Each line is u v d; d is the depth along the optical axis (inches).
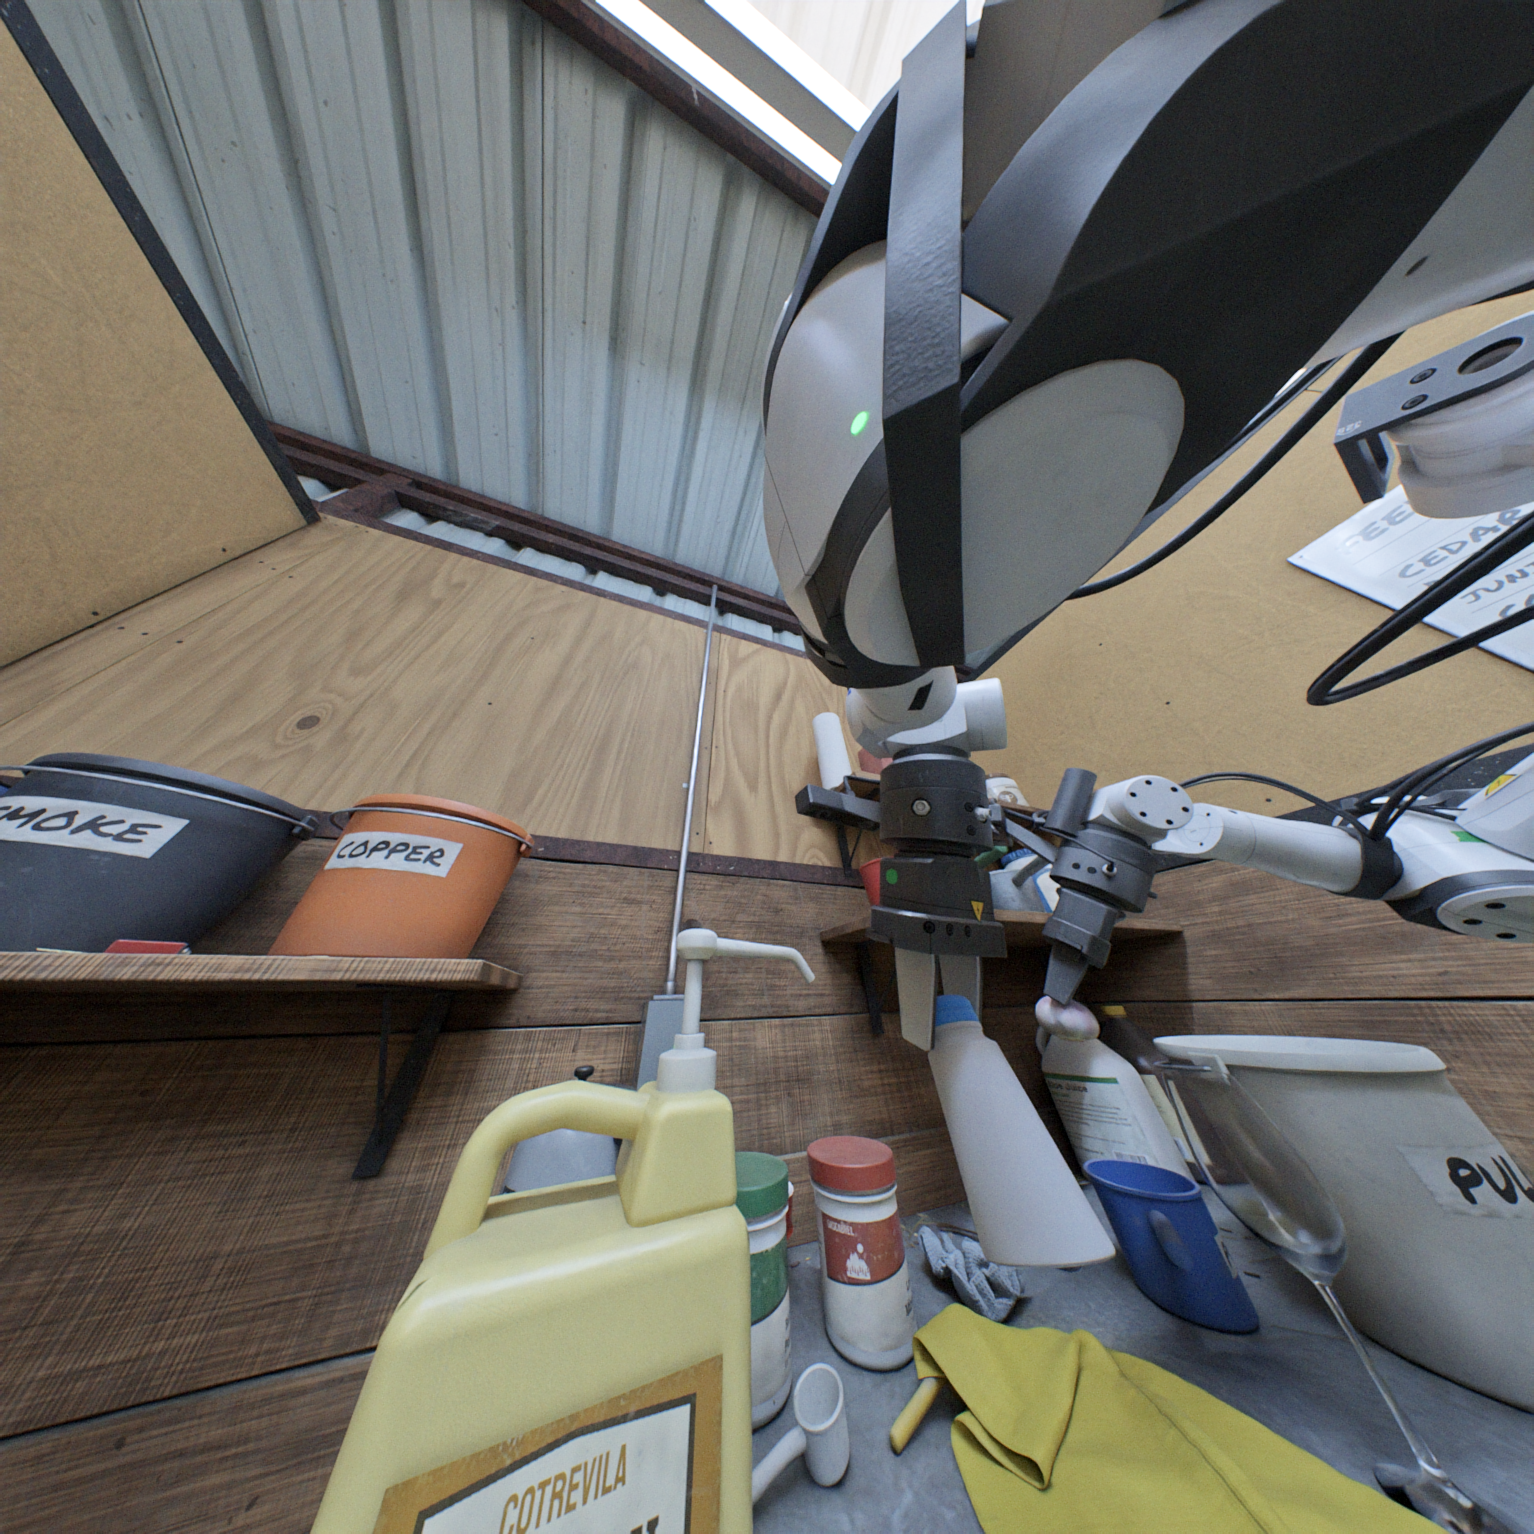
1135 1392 11.30
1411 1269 12.68
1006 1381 11.55
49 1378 12.22
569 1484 5.09
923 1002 9.11
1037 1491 9.47
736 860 33.70
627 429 53.50
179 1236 14.46
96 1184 14.47
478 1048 20.70
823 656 6.94
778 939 30.76
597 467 55.64
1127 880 15.09
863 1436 11.00
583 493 57.46
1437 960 22.26
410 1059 19.22
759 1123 23.15
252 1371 13.46
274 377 45.87
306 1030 18.78
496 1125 7.85
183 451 28.83
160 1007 17.55
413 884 17.00
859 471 3.17
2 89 19.18
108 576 26.38
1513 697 21.68
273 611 32.06
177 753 23.67
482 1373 5.37
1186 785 17.67
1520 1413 10.94
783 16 36.23
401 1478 4.72
